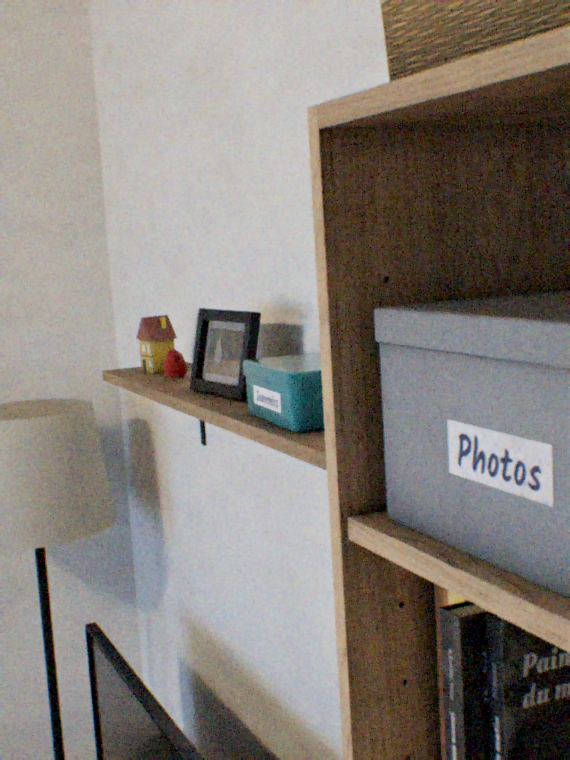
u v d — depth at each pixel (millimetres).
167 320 1988
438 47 697
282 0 1544
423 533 757
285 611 1790
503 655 756
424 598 856
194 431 2133
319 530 1626
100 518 2267
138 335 1994
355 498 822
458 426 698
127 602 2704
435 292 832
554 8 597
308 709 1744
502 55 569
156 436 2386
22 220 2507
